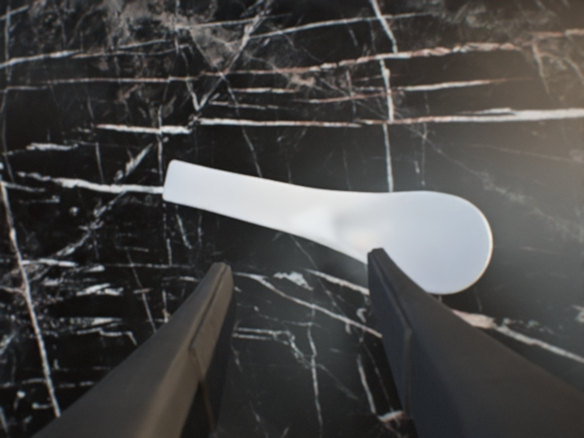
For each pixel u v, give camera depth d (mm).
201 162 184
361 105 157
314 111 164
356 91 158
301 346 159
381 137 153
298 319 161
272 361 164
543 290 129
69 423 53
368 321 150
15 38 244
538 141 133
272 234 168
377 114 154
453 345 60
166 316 186
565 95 131
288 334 162
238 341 170
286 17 173
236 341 171
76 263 210
